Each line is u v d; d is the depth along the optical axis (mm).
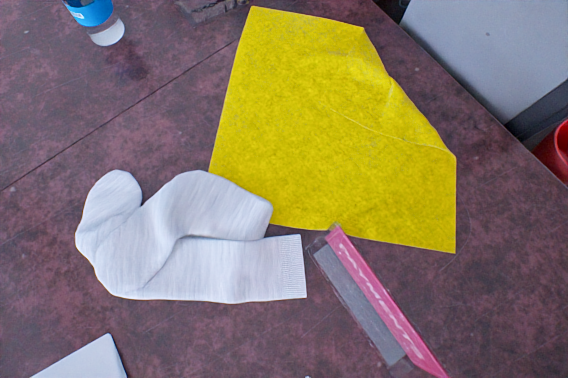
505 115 630
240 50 669
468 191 580
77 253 556
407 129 612
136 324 522
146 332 518
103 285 540
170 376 500
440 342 510
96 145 614
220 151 605
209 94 643
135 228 542
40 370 504
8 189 590
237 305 529
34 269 549
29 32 691
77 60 669
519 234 557
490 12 538
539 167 592
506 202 574
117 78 656
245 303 530
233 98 637
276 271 536
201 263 540
